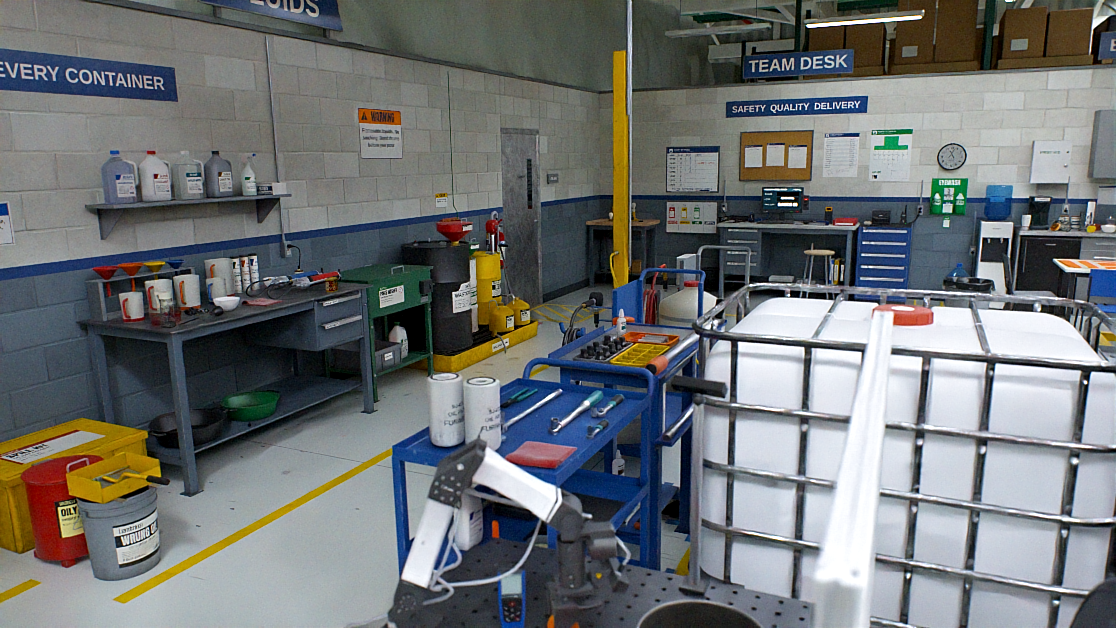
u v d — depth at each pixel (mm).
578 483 2921
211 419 4510
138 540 3256
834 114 9329
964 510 2202
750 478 2459
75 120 4110
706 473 2558
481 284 7460
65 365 4159
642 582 1831
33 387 4014
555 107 9350
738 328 2623
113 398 4426
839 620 579
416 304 5983
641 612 1709
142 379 4586
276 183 5110
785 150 9626
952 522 2222
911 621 2326
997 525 2172
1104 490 2066
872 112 9147
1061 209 8518
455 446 2390
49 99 3979
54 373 4107
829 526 656
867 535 639
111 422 4313
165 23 4549
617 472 3634
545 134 9160
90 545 3221
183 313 4341
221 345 5096
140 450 3984
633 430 4152
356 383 5401
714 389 1669
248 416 4614
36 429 4042
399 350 5923
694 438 1724
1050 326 2545
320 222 5852
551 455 2285
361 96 6166
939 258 9135
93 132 4205
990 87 8588
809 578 2437
